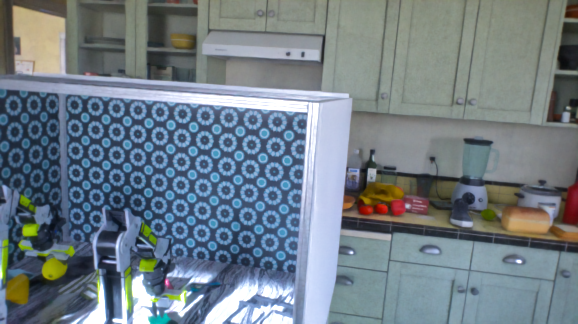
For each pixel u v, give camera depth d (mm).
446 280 2058
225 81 2696
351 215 2092
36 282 1599
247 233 1852
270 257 1849
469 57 2130
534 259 1966
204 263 1875
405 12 2144
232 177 1824
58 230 1986
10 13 3542
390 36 2175
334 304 2165
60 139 1936
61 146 1941
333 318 2178
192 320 1421
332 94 1524
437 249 2017
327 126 870
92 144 1930
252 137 1778
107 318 1052
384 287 2107
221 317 1451
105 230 995
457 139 2527
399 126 2570
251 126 1771
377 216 2105
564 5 2024
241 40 2232
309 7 2225
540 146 2458
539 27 2063
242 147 1793
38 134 1809
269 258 1851
